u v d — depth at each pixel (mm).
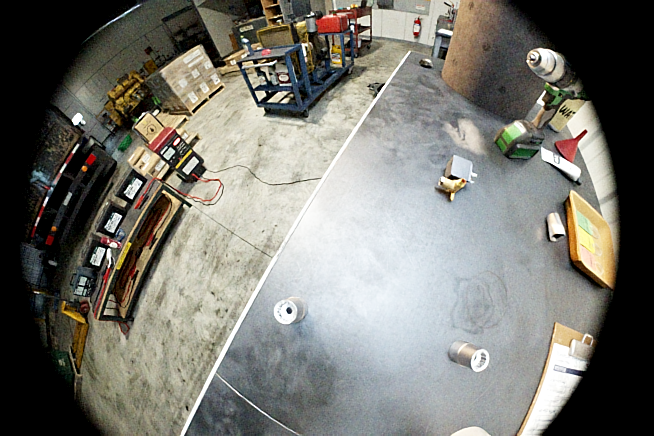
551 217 168
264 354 195
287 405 165
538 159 227
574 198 159
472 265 193
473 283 185
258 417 160
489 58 200
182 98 2257
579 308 110
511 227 197
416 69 403
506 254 186
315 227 250
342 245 235
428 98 333
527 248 179
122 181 1096
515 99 228
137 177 1212
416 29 2318
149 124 1715
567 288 133
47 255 2532
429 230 222
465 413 120
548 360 104
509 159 240
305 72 1421
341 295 211
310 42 1473
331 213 254
